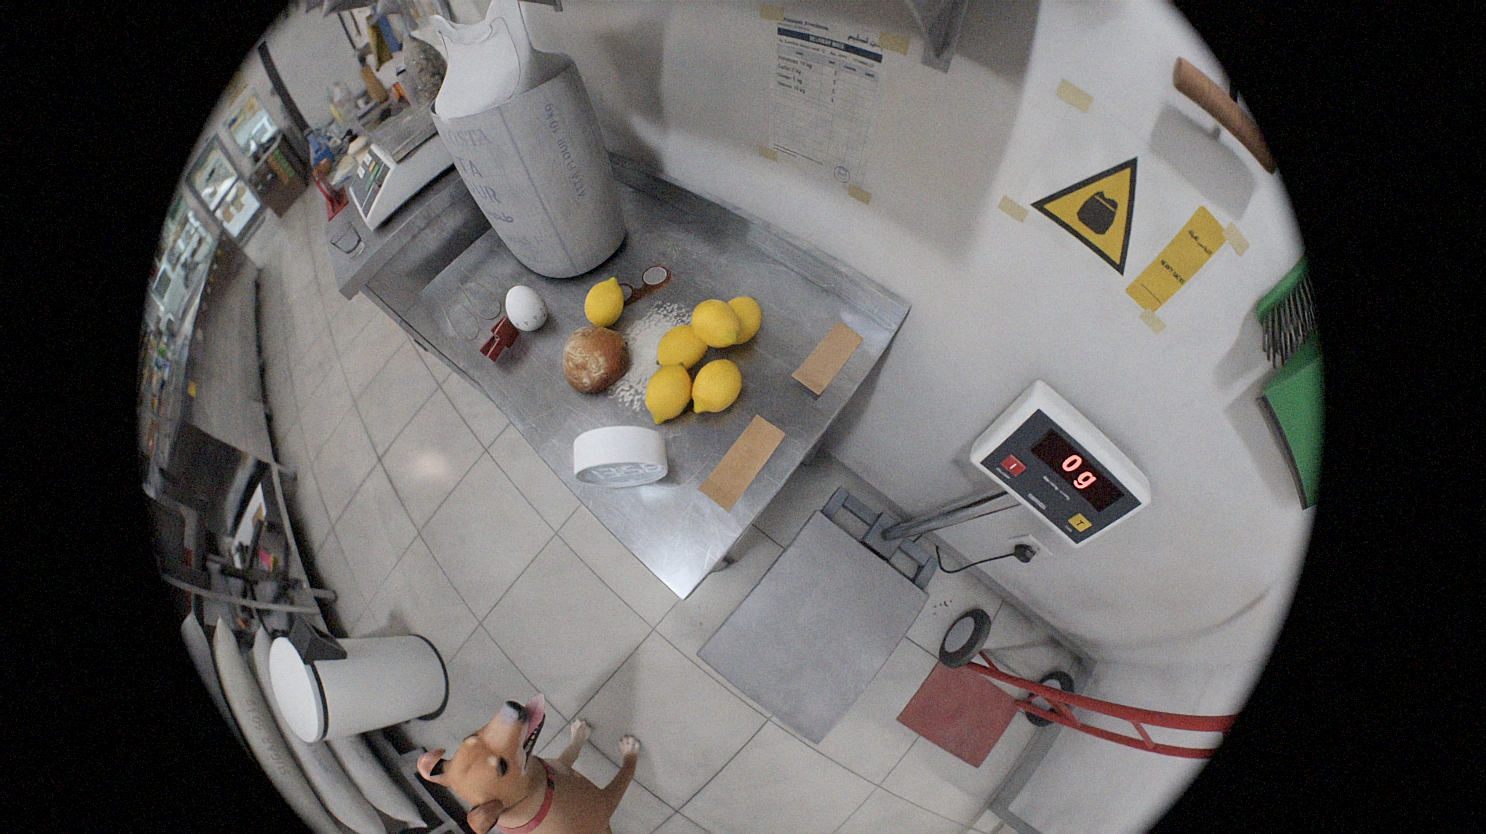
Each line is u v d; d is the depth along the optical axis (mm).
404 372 1486
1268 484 174
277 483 1100
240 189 2406
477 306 639
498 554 1165
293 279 1984
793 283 621
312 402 1458
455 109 343
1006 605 1026
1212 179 125
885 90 315
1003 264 375
